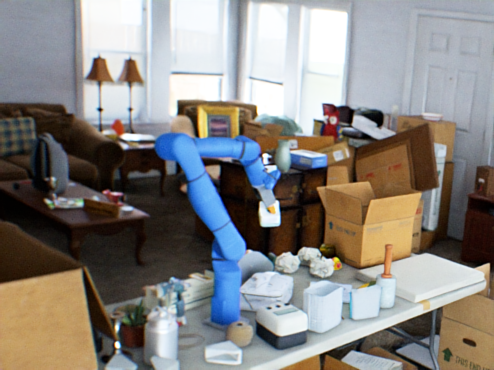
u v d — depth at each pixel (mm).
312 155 5004
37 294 1701
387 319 2783
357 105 7243
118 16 7071
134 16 7199
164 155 2233
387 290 2861
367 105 7160
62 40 6671
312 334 2554
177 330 2232
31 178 5685
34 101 6592
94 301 1882
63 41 6680
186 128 7161
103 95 7130
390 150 6241
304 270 3205
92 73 6664
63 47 6692
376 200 3231
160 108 7630
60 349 1733
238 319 2563
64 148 6355
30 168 5717
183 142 2221
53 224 4781
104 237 5565
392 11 6803
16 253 2019
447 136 6388
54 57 6647
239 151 2470
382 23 6898
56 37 6621
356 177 6631
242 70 8233
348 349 4132
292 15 7628
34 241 1939
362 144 6531
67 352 1746
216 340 2418
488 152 6328
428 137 6040
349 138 6620
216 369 2221
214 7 7916
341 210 3318
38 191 5232
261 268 2973
